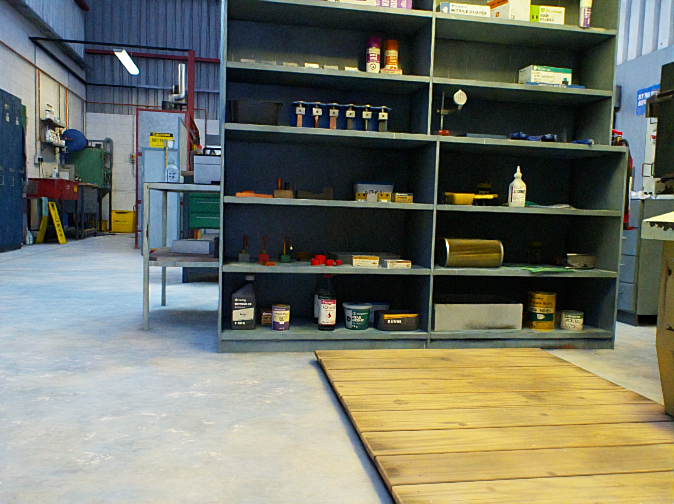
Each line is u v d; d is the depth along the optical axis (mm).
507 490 1194
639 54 4574
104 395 1832
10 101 6710
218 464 1370
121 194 12150
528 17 2742
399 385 1894
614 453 1402
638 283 3309
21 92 8346
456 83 2618
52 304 3406
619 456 1385
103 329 2783
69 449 1425
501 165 2992
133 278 4710
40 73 9136
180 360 2275
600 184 2834
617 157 2711
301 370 2192
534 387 1923
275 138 2588
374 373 2026
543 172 3036
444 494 1167
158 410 1715
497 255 2663
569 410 1703
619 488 1219
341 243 2879
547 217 3061
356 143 2674
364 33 2811
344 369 2071
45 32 9128
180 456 1407
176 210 6911
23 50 8392
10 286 4052
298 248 2844
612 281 2730
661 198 3742
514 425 1566
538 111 3002
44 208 7722
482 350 2426
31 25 8697
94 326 2843
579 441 1470
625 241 3395
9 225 6751
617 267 2695
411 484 1211
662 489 1222
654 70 4333
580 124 3008
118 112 12031
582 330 2742
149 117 7787
